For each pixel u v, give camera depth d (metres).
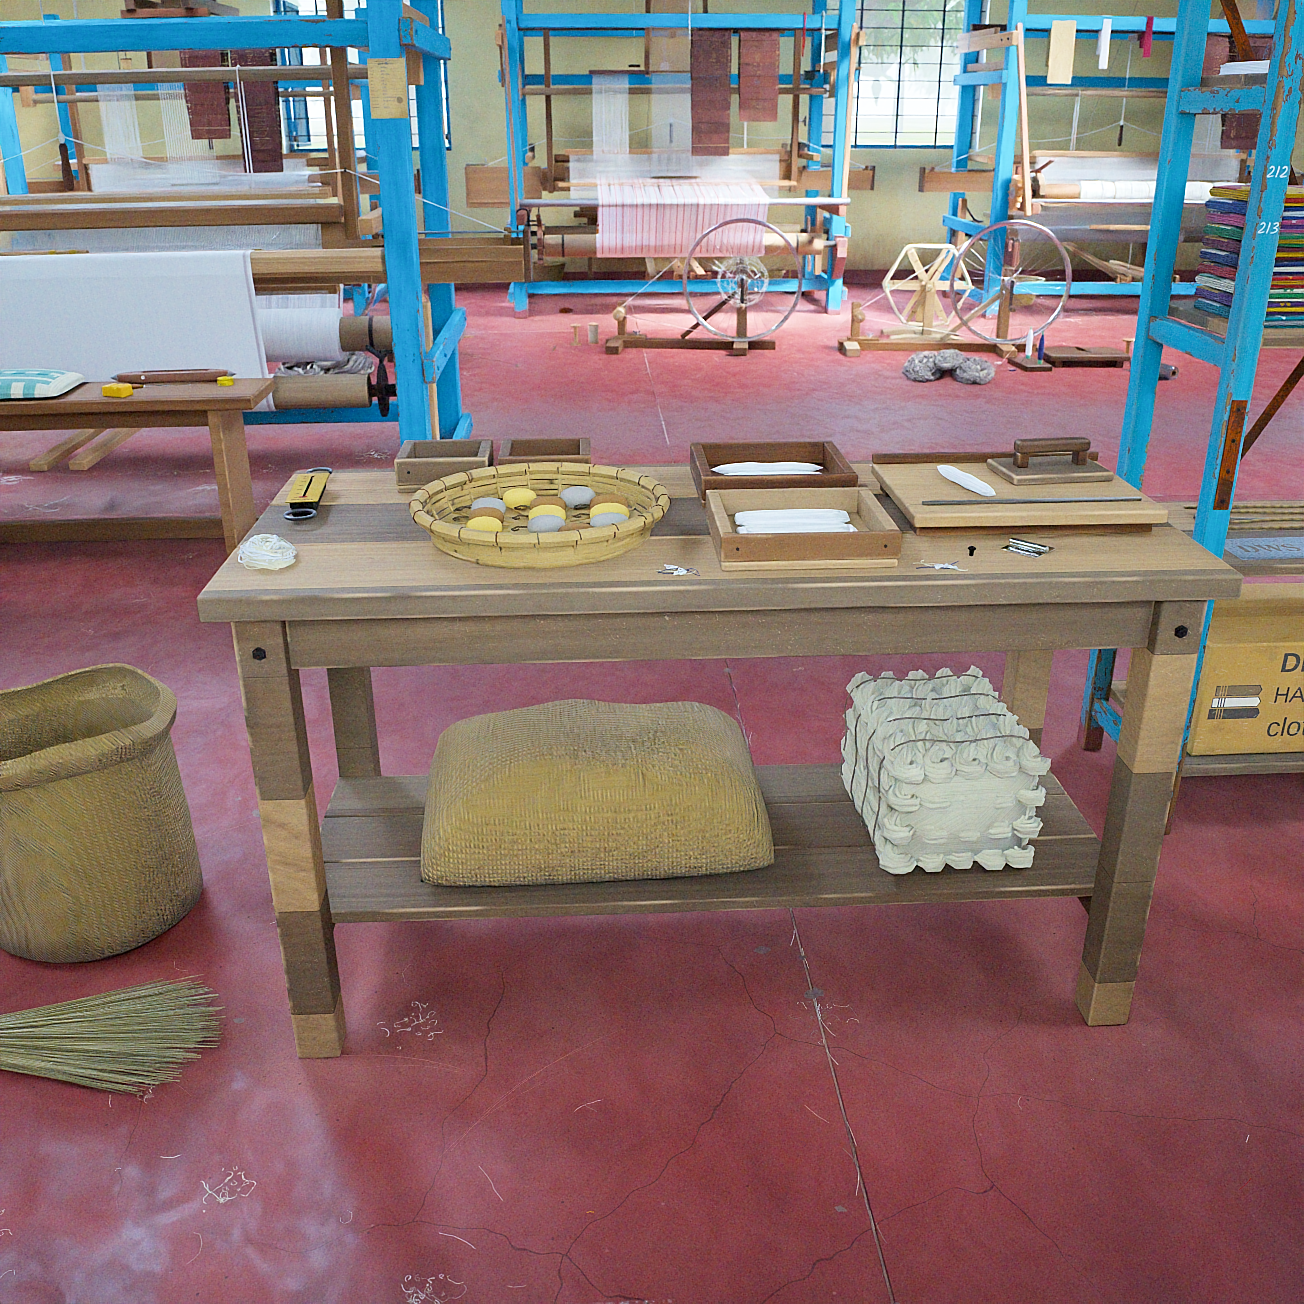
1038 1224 1.468
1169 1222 1.467
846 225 7.762
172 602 3.356
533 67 8.753
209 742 2.610
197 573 3.566
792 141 8.080
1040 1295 1.378
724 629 1.527
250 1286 1.391
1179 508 2.359
